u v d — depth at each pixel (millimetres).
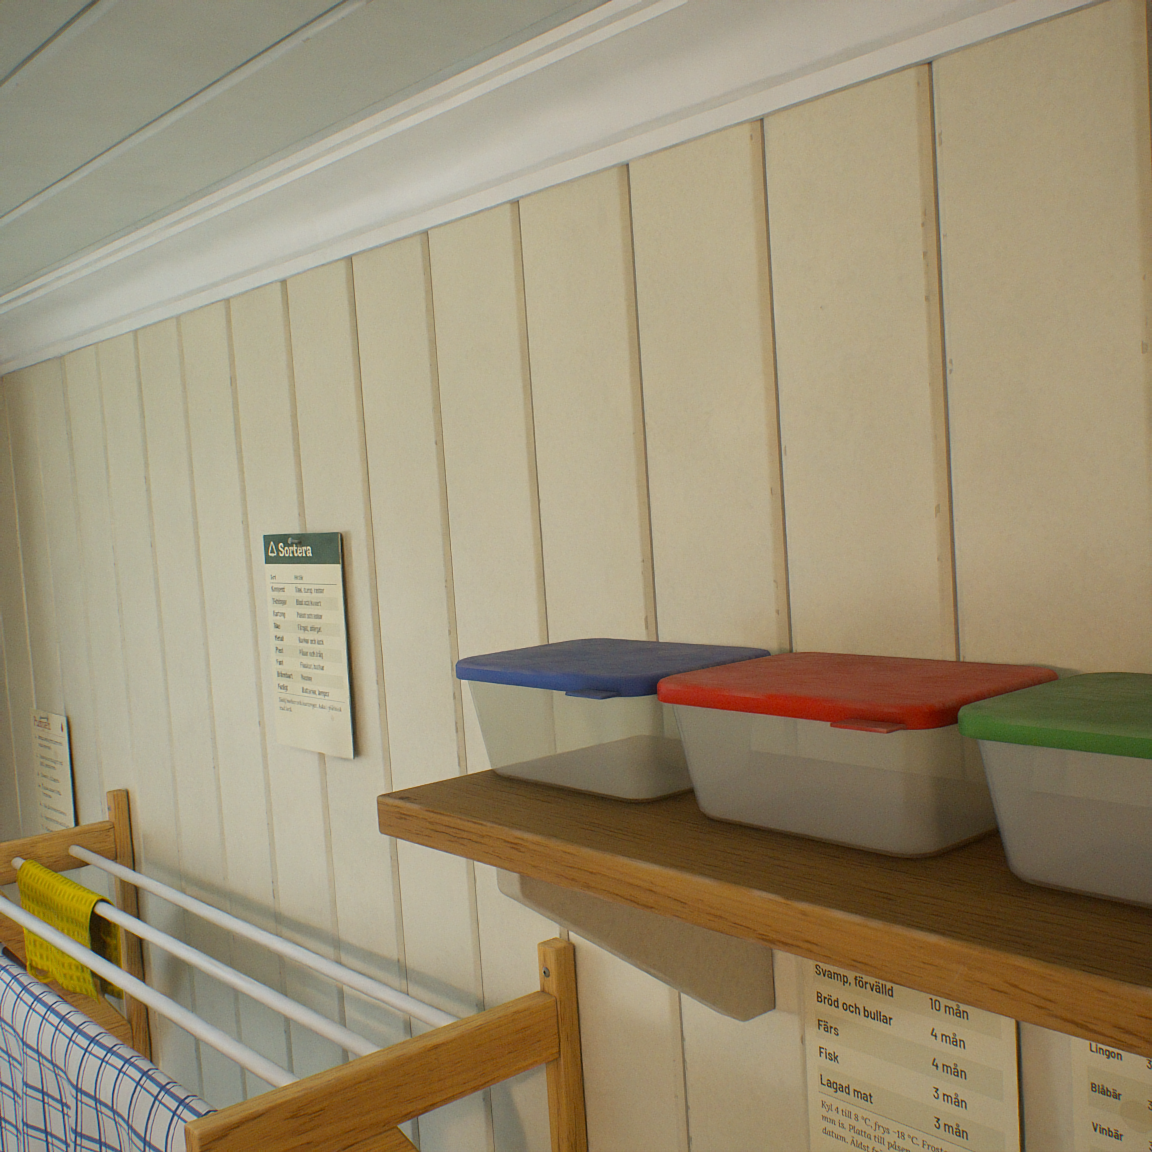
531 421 1002
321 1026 1025
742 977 839
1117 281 643
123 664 1663
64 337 1667
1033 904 521
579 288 941
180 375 1456
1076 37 647
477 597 1070
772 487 822
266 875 1410
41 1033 1083
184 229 1272
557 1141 1020
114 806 1675
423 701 1146
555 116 905
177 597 1517
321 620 1252
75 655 1788
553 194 952
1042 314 674
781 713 613
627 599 933
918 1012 764
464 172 999
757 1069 879
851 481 776
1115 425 651
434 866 1158
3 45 799
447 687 1116
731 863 603
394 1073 910
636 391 909
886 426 753
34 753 1935
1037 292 675
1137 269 635
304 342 1243
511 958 1082
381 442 1158
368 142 1014
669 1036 943
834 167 764
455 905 1138
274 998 1087
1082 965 455
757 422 826
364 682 1218
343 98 945
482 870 1101
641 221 887
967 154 698
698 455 867
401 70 892
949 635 736
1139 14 624
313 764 1307
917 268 728
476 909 1121
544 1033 995
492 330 1022
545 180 944
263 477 1330
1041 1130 719
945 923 506
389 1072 908
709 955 819
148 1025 1714
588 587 964
